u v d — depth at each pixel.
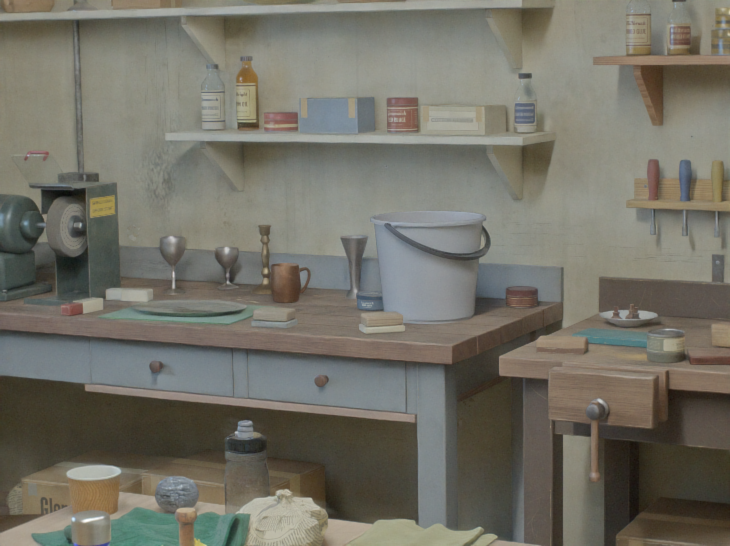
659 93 4.203
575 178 4.366
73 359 4.373
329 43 4.638
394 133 4.425
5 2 4.902
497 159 4.276
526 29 4.375
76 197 4.571
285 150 4.742
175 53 4.865
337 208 4.690
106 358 4.325
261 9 4.465
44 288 4.720
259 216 4.807
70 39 5.025
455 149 4.508
